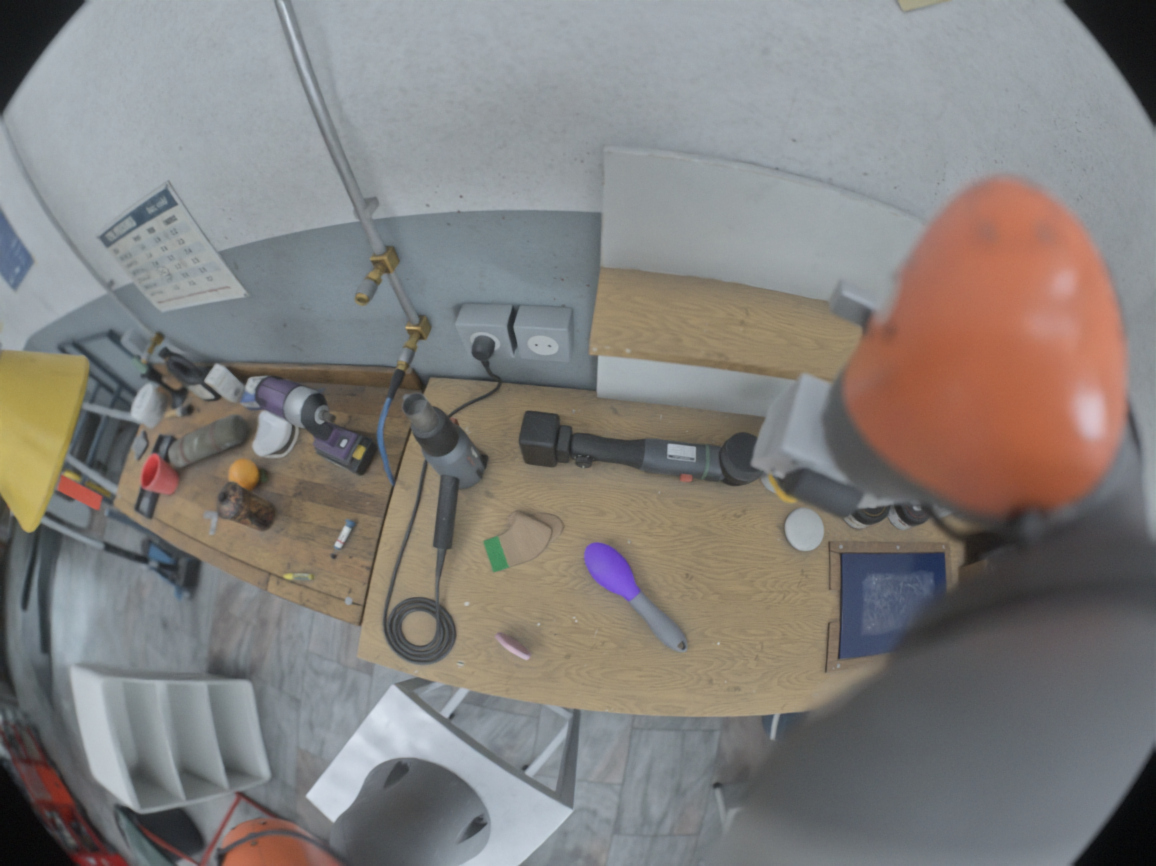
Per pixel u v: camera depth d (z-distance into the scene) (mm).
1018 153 170
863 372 153
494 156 380
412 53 254
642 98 299
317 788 456
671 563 649
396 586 640
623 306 455
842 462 205
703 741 1188
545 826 453
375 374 826
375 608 622
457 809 422
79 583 1319
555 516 688
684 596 623
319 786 458
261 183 386
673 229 418
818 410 261
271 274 567
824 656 556
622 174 362
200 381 811
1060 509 70
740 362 418
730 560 645
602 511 692
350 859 252
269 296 624
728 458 625
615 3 206
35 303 502
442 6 207
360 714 1239
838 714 53
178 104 216
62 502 1141
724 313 449
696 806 1059
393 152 371
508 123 340
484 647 596
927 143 235
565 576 646
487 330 607
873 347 140
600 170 387
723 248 428
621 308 454
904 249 347
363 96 295
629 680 567
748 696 540
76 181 217
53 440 202
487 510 699
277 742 1132
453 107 320
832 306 277
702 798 1073
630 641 595
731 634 590
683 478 669
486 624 613
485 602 629
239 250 504
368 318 679
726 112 294
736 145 327
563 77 286
